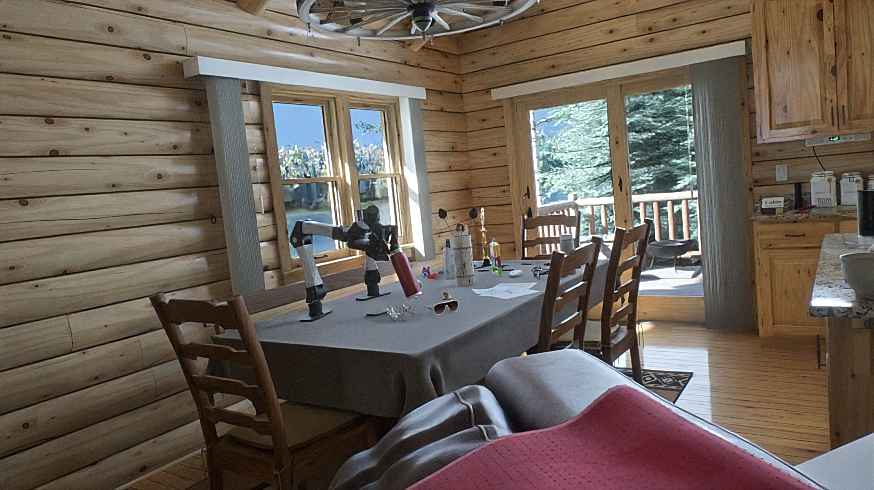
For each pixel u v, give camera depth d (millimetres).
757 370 3750
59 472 2743
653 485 563
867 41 3799
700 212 4636
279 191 3825
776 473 522
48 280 2738
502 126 5627
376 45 4714
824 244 2549
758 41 4118
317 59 4173
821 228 3818
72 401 2796
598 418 705
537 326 2806
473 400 933
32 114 2710
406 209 5029
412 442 874
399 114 4947
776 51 4071
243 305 1821
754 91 4460
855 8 3811
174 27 3290
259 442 2084
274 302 3338
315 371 2296
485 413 898
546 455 646
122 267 3021
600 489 565
